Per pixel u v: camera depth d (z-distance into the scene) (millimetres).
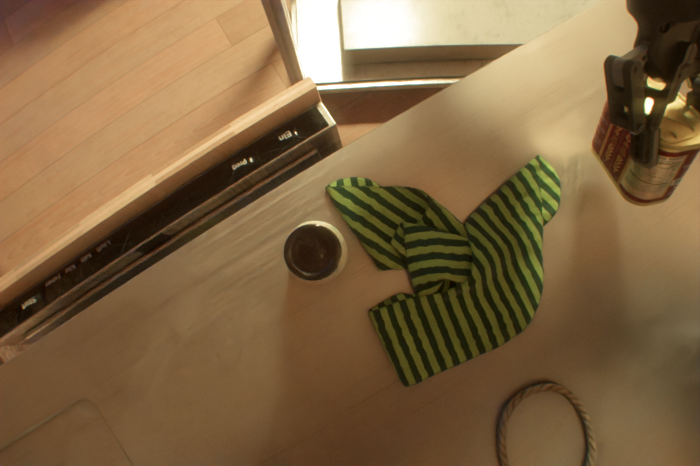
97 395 430
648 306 438
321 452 429
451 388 433
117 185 1358
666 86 266
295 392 432
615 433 431
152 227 521
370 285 437
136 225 524
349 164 443
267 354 433
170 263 437
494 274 424
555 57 451
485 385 433
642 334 437
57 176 1358
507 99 448
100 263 518
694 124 304
